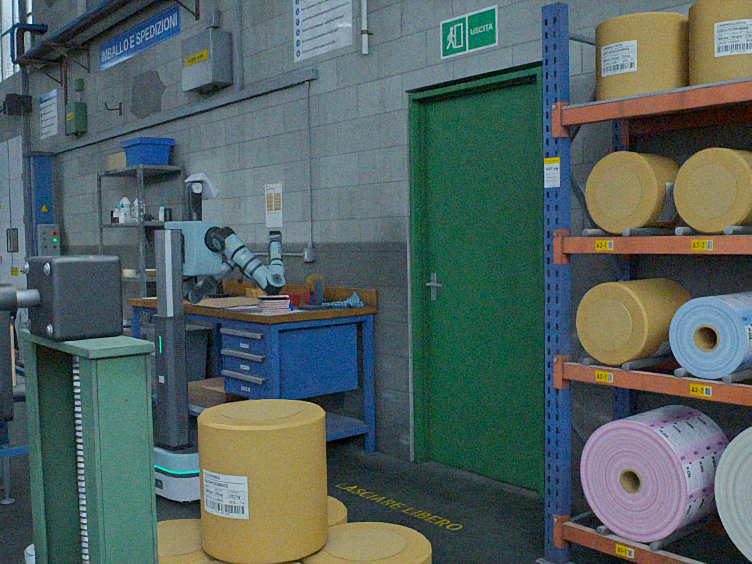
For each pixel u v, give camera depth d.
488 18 3.911
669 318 2.845
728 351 2.524
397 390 4.590
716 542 3.130
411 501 3.851
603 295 2.875
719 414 3.099
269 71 5.456
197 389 5.312
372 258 4.703
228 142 5.933
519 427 4.009
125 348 0.889
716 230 2.563
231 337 4.565
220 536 2.023
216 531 2.031
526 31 3.737
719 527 3.016
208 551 2.065
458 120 4.226
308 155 5.118
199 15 6.188
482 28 3.945
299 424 2.024
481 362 4.189
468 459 4.297
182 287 3.934
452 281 4.323
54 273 0.915
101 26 7.336
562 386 2.997
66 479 1.106
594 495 2.949
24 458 4.704
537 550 3.212
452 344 4.348
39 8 9.206
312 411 2.140
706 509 2.802
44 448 1.085
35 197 8.587
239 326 4.487
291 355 4.363
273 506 1.996
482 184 4.119
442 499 3.871
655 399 3.315
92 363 0.870
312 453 2.060
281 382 4.327
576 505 3.655
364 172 4.719
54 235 8.645
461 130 4.213
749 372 2.579
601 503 2.927
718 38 2.556
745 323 2.494
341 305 4.678
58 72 8.775
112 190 7.712
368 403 4.670
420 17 4.284
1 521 3.626
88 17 7.170
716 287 3.085
